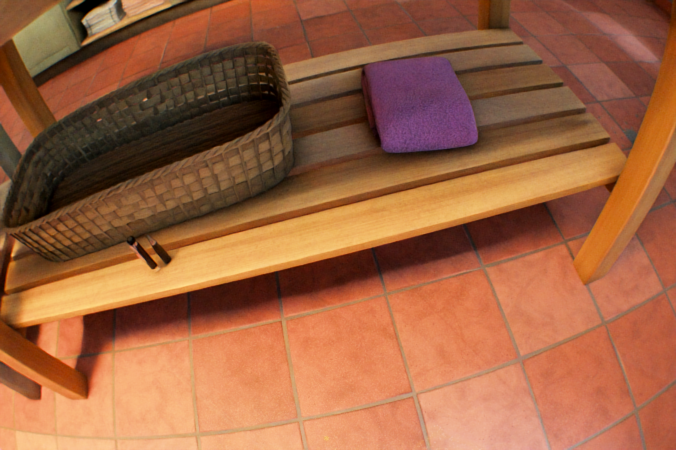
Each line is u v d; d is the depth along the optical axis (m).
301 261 0.560
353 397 0.691
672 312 0.649
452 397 0.662
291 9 1.619
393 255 0.848
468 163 0.610
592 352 0.654
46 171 0.700
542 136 0.625
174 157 0.706
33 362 0.583
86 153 0.748
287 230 0.584
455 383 0.677
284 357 0.752
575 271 0.759
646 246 0.755
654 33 1.324
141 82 0.683
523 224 0.844
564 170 0.578
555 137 0.621
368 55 0.821
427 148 0.622
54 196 0.715
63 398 0.731
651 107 0.420
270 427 0.674
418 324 0.754
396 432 0.642
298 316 0.799
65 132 0.693
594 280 0.728
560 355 0.666
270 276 0.859
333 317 0.787
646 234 0.772
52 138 0.686
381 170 0.625
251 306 0.824
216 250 0.581
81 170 0.744
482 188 0.579
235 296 0.842
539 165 0.590
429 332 0.741
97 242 0.592
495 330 0.721
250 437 0.666
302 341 0.766
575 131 0.624
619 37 1.284
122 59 1.664
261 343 0.774
